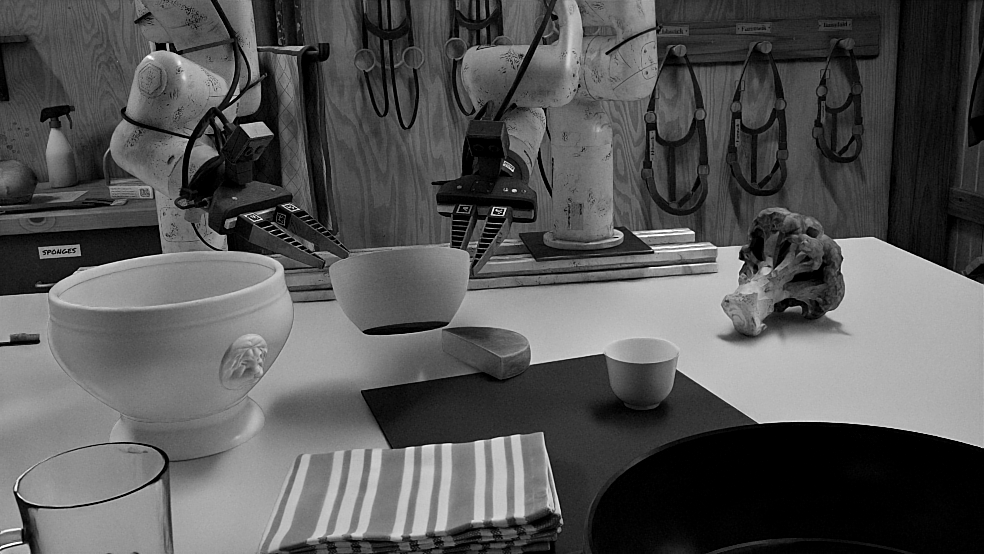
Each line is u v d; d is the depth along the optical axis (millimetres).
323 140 2381
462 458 855
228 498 843
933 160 3260
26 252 2440
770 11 3181
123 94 2951
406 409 1013
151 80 1090
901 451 717
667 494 713
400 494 807
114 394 879
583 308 1349
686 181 3279
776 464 742
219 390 903
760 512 739
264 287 912
